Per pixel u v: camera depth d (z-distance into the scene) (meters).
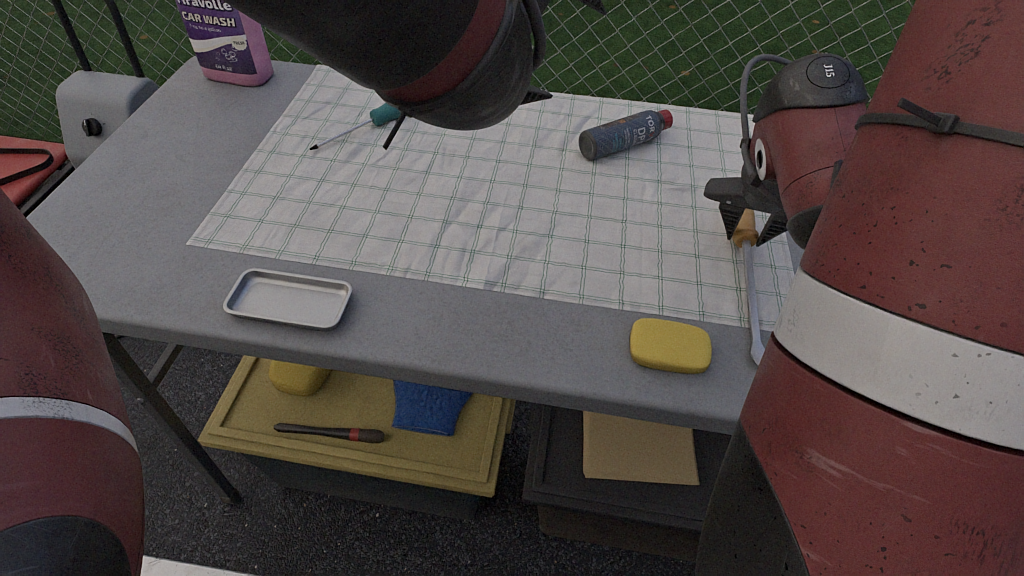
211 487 1.365
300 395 1.167
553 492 1.059
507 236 0.871
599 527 1.190
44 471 0.253
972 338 0.186
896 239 0.199
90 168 0.948
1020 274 0.178
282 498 1.353
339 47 0.238
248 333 0.746
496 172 0.968
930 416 0.195
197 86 1.112
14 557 0.231
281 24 0.221
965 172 0.184
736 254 0.860
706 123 1.077
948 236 0.187
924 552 0.203
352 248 0.846
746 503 0.246
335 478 1.231
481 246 0.856
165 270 0.811
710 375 0.723
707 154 1.015
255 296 0.780
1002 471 0.193
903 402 0.199
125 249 0.834
